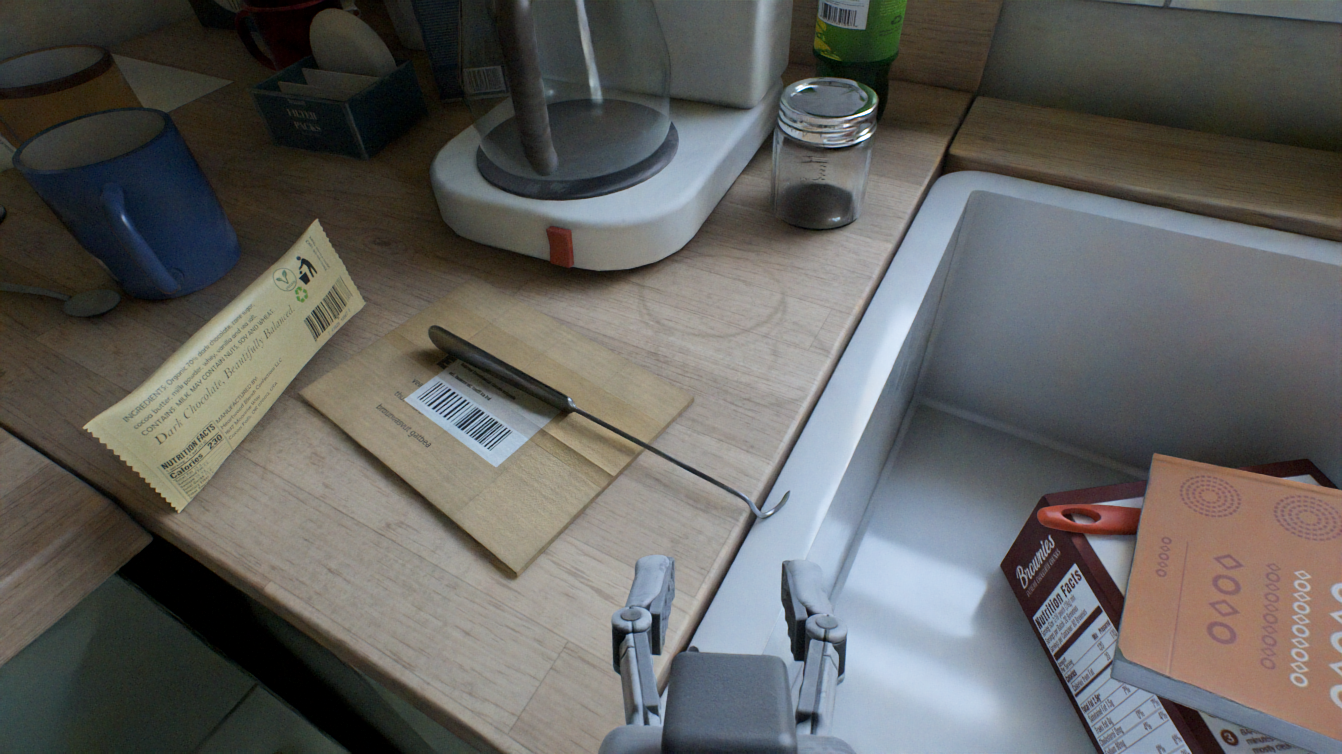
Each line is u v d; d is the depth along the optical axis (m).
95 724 0.386
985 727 0.463
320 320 0.389
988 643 0.502
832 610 0.209
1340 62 0.486
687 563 0.297
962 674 0.487
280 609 0.303
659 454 0.328
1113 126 0.543
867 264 0.435
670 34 0.477
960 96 0.593
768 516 0.320
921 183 0.499
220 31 0.806
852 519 0.479
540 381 0.355
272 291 0.360
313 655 0.614
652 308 0.415
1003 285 0.549
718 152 0.457
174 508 0.331
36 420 0.377
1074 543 0.446
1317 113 0.510
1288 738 0.345
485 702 0.261
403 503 0.326
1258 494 0.408
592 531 0.310
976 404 0.639
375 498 0.329
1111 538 0.447
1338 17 0.468
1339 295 0.439
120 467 0.350
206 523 0.324
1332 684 0.339
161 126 0.430
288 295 0.368
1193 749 0.367
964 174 0.522
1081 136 0.535
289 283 0.369
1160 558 0.402
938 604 0.524
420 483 0.328
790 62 0.660
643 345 0.393
